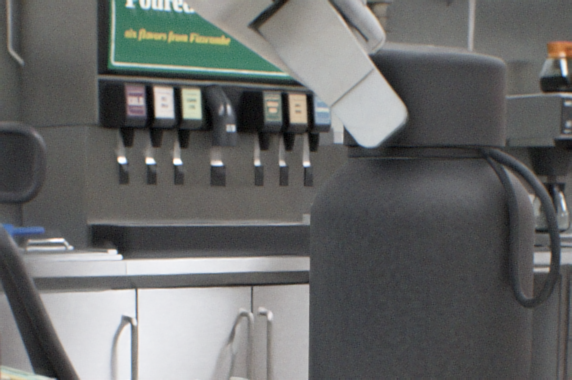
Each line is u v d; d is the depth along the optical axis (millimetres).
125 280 4190
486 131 482
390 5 5543
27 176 2955
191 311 4279
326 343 490
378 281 474
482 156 482
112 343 4148
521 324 489
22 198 2950
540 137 5351
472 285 473
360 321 478
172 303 4241
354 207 476
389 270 472
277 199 4763
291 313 4475
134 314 4177
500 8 5842
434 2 5657
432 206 468
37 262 3974
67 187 4483
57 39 4479
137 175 4474
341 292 482
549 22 5993
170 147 4527
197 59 4429
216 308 4325
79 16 4355
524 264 487
